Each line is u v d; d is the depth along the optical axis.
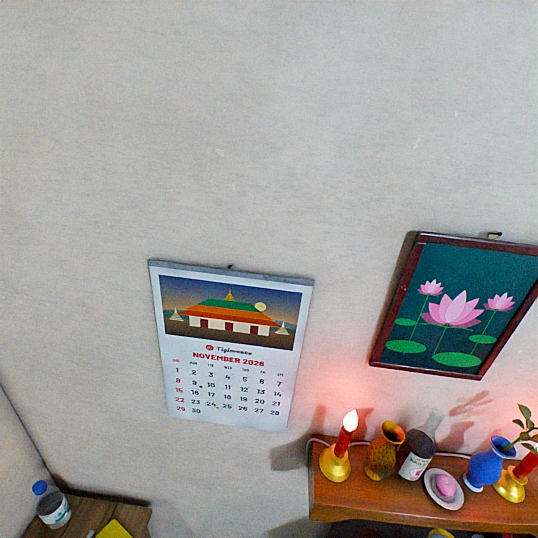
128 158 0.424
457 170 0.394
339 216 0.439
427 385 0.593
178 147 0.411
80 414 0.750
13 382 0.710
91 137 0.414
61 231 0.493
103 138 0.414
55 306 0.577
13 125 0.415
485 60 0.333
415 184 0.407
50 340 0.625
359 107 0.368
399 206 0.424
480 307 0.479
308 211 0.439
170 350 0.591
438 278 0.459
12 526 0.778
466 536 0.819
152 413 0.720
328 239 0.458
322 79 0.357
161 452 0.804
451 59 0.336
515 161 0.382
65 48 0.363
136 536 0.855
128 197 0.453
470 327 0.501
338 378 0.606
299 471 0.790
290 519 0.934
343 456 0.604
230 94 0.374
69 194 0.459
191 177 0.430
